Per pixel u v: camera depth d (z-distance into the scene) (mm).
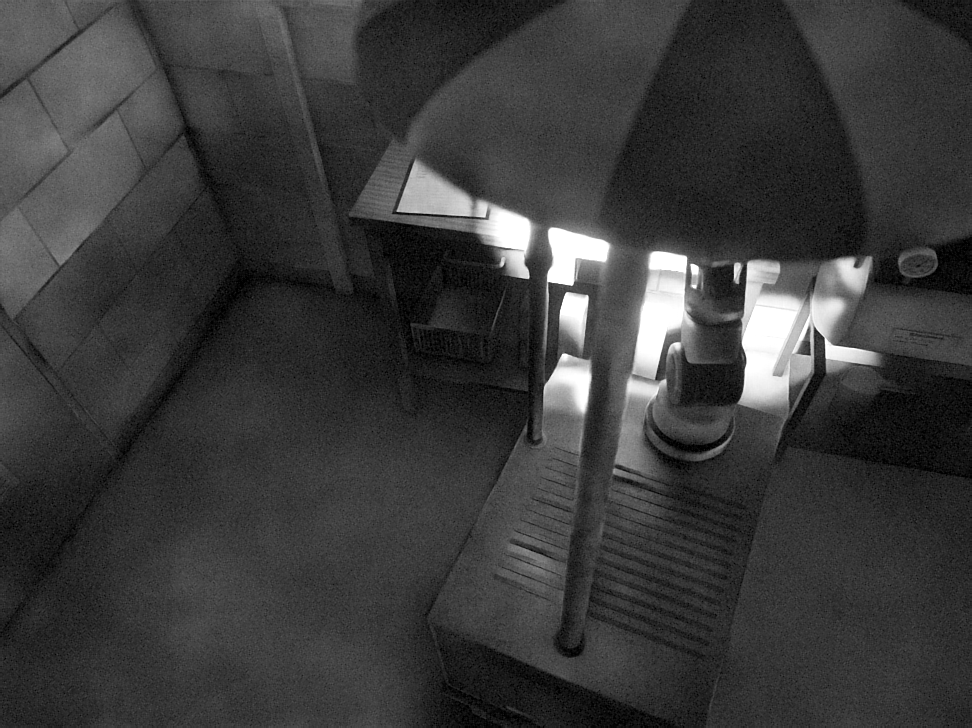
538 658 1360
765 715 1852
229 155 2487
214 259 2725
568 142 464
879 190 435
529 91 486
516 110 483
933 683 1885
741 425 1670
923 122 448
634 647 1366
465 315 2436
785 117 449
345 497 2292
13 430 1965
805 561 2105
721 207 438
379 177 1888
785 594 2046
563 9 521
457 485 2304
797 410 2106
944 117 450
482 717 1818
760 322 2499
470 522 2222
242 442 2438
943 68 469
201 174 2556
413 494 2290
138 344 2392
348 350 2679
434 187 1847
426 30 548
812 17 491
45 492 2116
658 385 1751
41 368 2018
